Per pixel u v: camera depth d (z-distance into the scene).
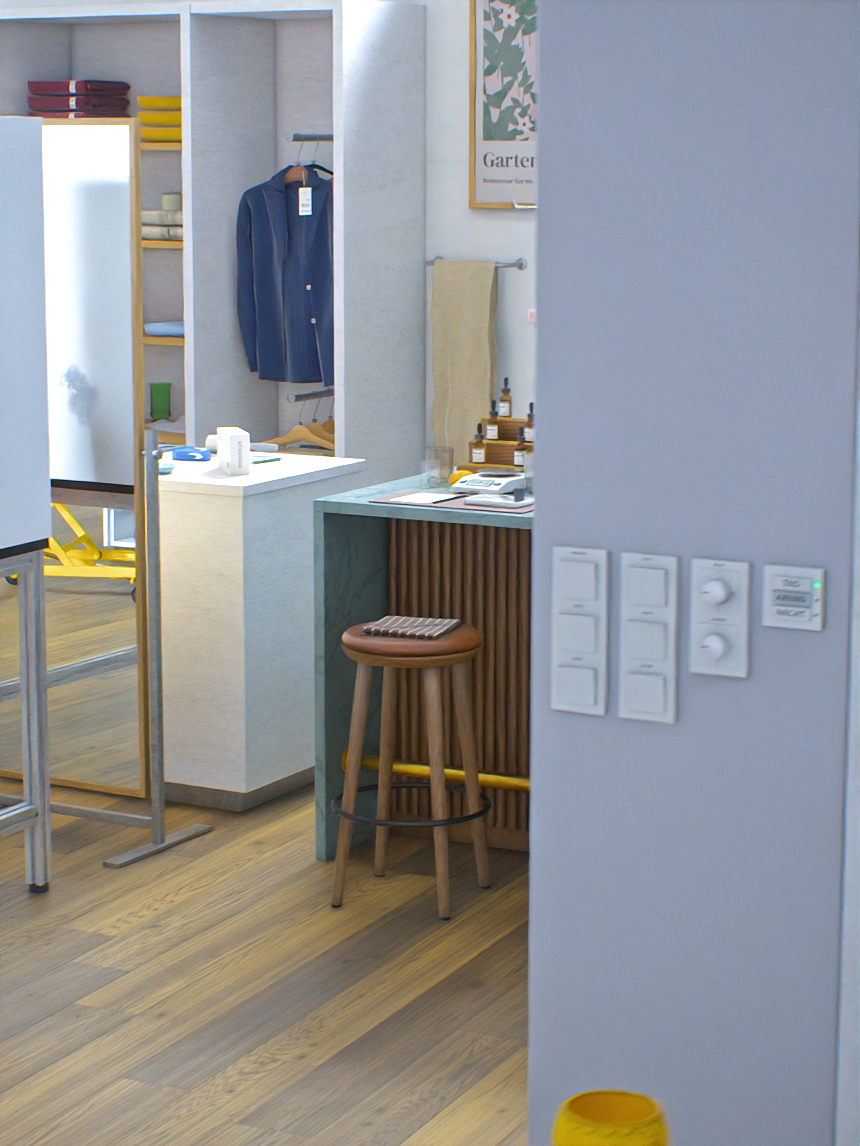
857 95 3.143
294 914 6.069
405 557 6.628
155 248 9.509
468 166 8.856
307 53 9.077
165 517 6.903
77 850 6.606
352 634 6.059
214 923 5.998
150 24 9.377
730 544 3.312
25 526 6.026
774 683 3.310
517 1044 5.202
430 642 5.965
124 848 6.626
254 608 6.869
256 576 6.865
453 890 6.264
